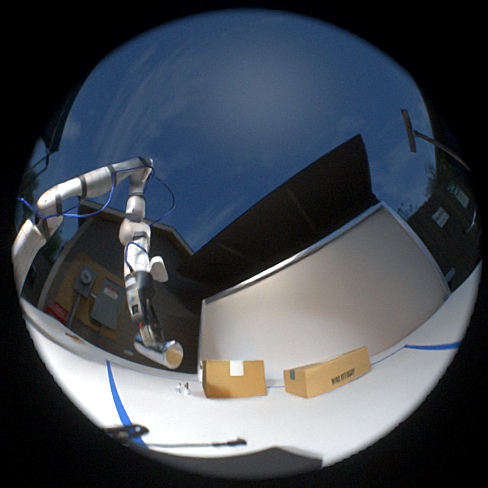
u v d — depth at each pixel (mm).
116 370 224
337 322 609
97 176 243
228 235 1721
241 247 1931
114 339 964
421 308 283
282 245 2037
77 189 182
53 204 106
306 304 799
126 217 332
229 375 340
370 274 611
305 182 1298
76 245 1004
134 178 438
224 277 2502
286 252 1987
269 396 281
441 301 180
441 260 487
